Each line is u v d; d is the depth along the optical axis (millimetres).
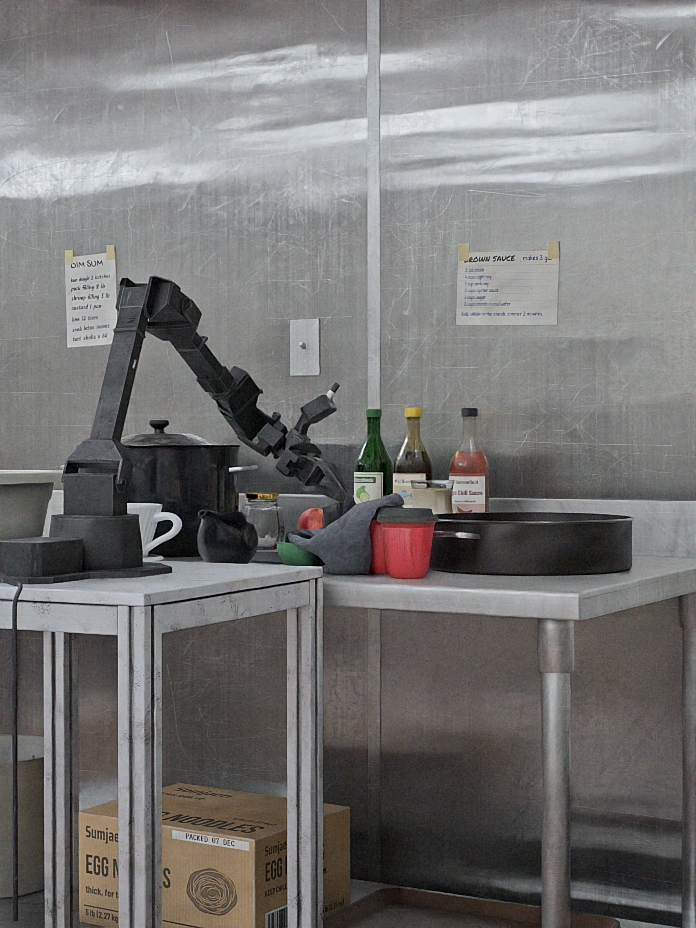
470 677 3218
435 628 3254
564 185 3110
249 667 3470
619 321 3059
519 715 3167
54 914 2649
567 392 3111
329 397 2668
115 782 3648
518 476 3163
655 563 2831
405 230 3277
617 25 3054
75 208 3684
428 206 3251
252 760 3469
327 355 3368
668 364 3014
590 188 3084
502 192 3173
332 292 3361
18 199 3764
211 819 2942
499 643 3187
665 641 3023
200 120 3515
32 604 2114
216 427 3504
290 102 3405
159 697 2069
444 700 3246
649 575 2579
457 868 3237
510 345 3168
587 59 3084
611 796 3077
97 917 2983
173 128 3550
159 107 3568
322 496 3345
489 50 3182
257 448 2677
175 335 2518
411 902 2993
